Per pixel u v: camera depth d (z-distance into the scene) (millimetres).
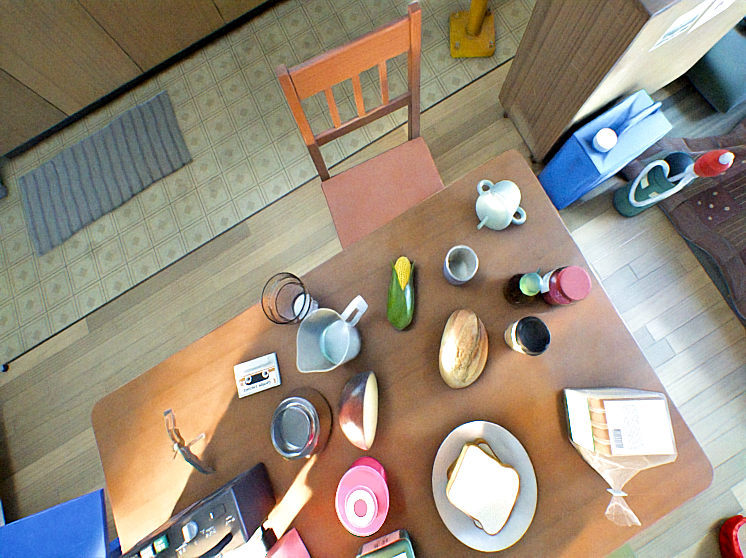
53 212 1633
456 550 623
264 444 686
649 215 1398
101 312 1522
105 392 1451
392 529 638
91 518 725
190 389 719
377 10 1702
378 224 1037
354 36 1684
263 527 622
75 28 1366
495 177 751
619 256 1377
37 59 1386
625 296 1346
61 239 1597
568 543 610
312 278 743
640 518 608
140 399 724
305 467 671
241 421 698
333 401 690
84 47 1434
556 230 717
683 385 1270
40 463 1418
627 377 653
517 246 718
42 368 1495
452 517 617
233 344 730
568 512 619
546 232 718
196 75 1720
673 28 915
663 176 1152
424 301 713
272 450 682
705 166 939
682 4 814
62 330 1521
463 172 1502
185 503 677
